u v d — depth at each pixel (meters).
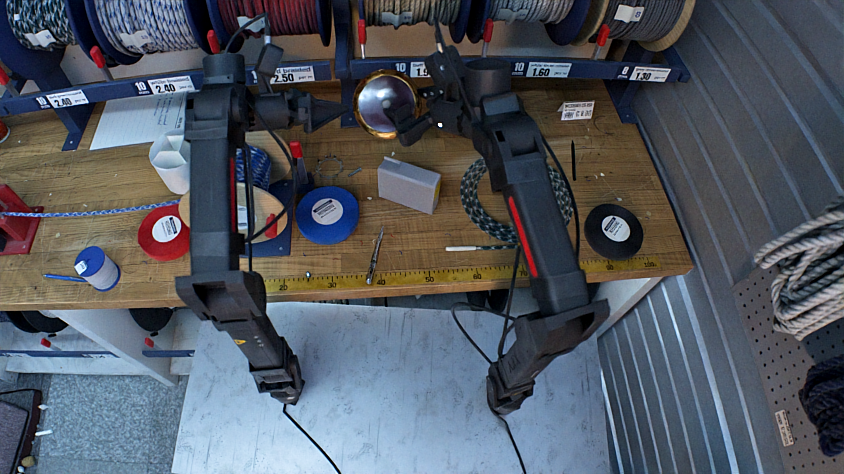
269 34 0.661
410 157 1.143
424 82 1.281
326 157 1.127
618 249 1.014
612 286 1.377
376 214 1.056
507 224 1.061
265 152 0.955
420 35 1.278
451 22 0.977
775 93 0.752
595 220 1.052
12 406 1.465
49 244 0.971
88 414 1.599
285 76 0.897
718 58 0.907
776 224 0.790
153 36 0.839
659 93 1.152
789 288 0.601
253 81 0.897
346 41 0.946
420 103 0.808
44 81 0.973
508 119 0.596
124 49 0.862
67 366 1.603
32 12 0.782
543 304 0.564
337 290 0.960
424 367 0.955
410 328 0.995
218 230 0.551
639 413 1.329
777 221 0.782
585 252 1.035
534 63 0.924
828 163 0.652
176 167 1.014
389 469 0.851
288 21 0.878
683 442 1.095
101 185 1.061
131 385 1.675
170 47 0.892
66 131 1.148
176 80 0.865
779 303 0.616
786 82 0.720
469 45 1.321
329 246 1.010
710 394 0.994
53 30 0.816
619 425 1.457
